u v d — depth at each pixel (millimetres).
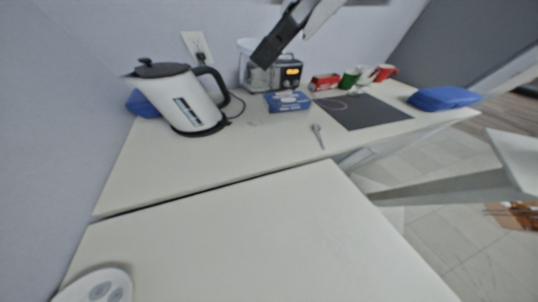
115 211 275
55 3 320
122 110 442
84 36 377
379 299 189
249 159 358
